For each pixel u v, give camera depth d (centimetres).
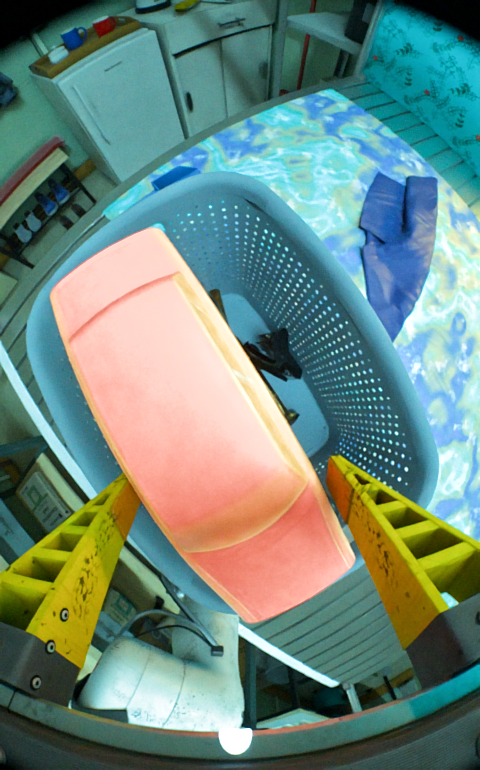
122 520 8.2
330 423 39.7
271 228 20.9
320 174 38.2
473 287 39.3
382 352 19.3
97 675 14.7
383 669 143.6
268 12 37.1
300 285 24.0
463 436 41.6
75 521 6.9
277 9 36.2
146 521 22.2
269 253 24.4
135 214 18.4
